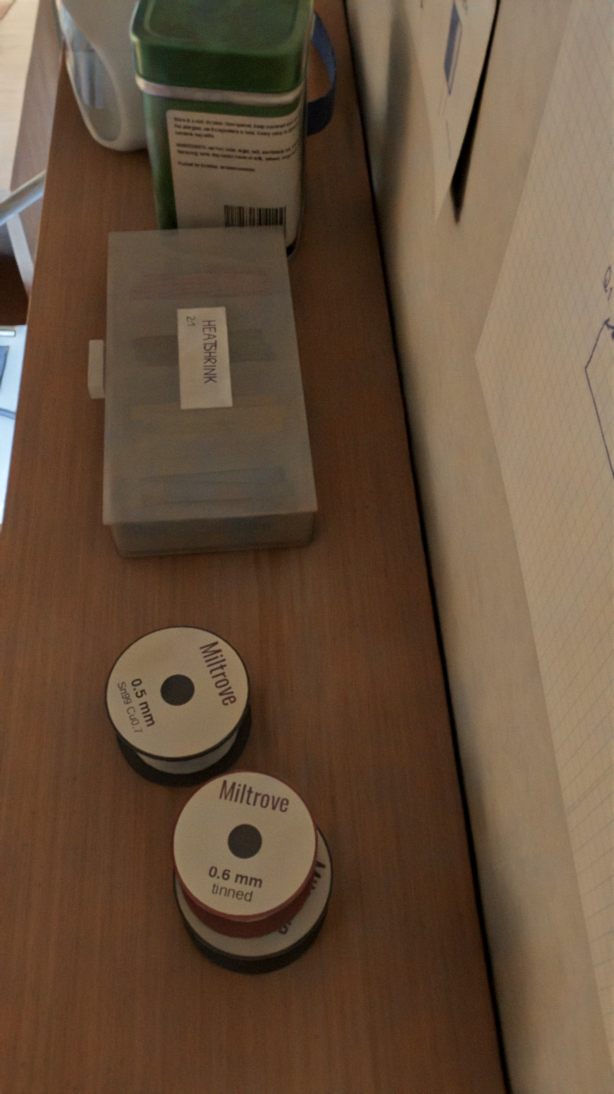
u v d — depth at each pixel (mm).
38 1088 304
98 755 362
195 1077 307
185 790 356
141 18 420
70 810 351
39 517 419
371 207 534
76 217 523
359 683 381
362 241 519
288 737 368
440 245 372
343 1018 317
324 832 349
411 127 425
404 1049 312
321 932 331
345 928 332
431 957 327
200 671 349
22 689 375
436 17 358
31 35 1280
